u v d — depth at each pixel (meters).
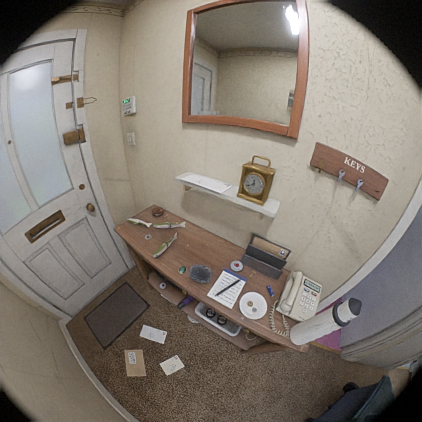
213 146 0.523
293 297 0.427
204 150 0.556
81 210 0.796
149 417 0.407
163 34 0.262
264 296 0.506
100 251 1.068
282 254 0.564
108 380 0.575
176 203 0.850
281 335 0.379
